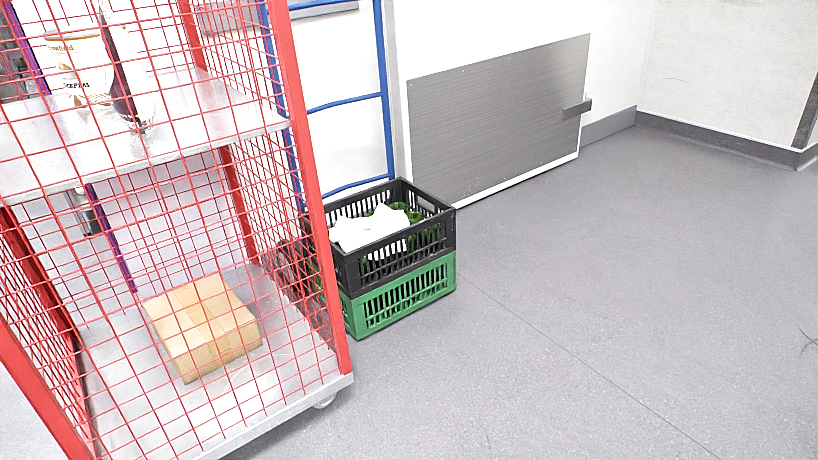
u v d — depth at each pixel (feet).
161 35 4.738
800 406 4.259
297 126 3.103
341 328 4.016
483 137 7.026
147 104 3.096
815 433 4.041
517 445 4.107
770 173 7.754
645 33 8.805
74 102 3.599
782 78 7.484
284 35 2.834
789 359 4.688
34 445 4.381
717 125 8.471
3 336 2.612
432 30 5.839
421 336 5.226
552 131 7.865
